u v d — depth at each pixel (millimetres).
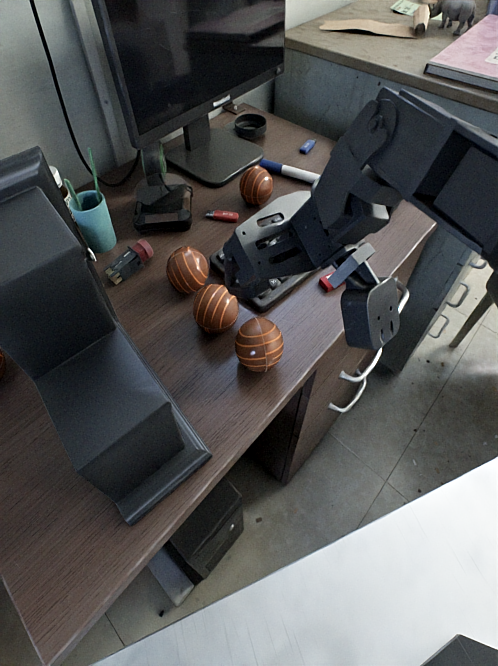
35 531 350
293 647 408
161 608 926
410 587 439
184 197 616
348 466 1129
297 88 905
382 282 274
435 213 191
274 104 981
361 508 1058
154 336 484
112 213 642
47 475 381
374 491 1085
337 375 752
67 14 553
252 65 661
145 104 535
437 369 1325
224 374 449
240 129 773
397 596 434
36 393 437
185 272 480
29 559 336
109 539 345
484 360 1345
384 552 461
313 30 873
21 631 903
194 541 692
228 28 586
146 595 943
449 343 1391
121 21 459
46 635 304
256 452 1080
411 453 1149
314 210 278
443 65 685
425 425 1202
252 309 509
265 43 661
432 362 1343
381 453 1150
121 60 480
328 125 901
